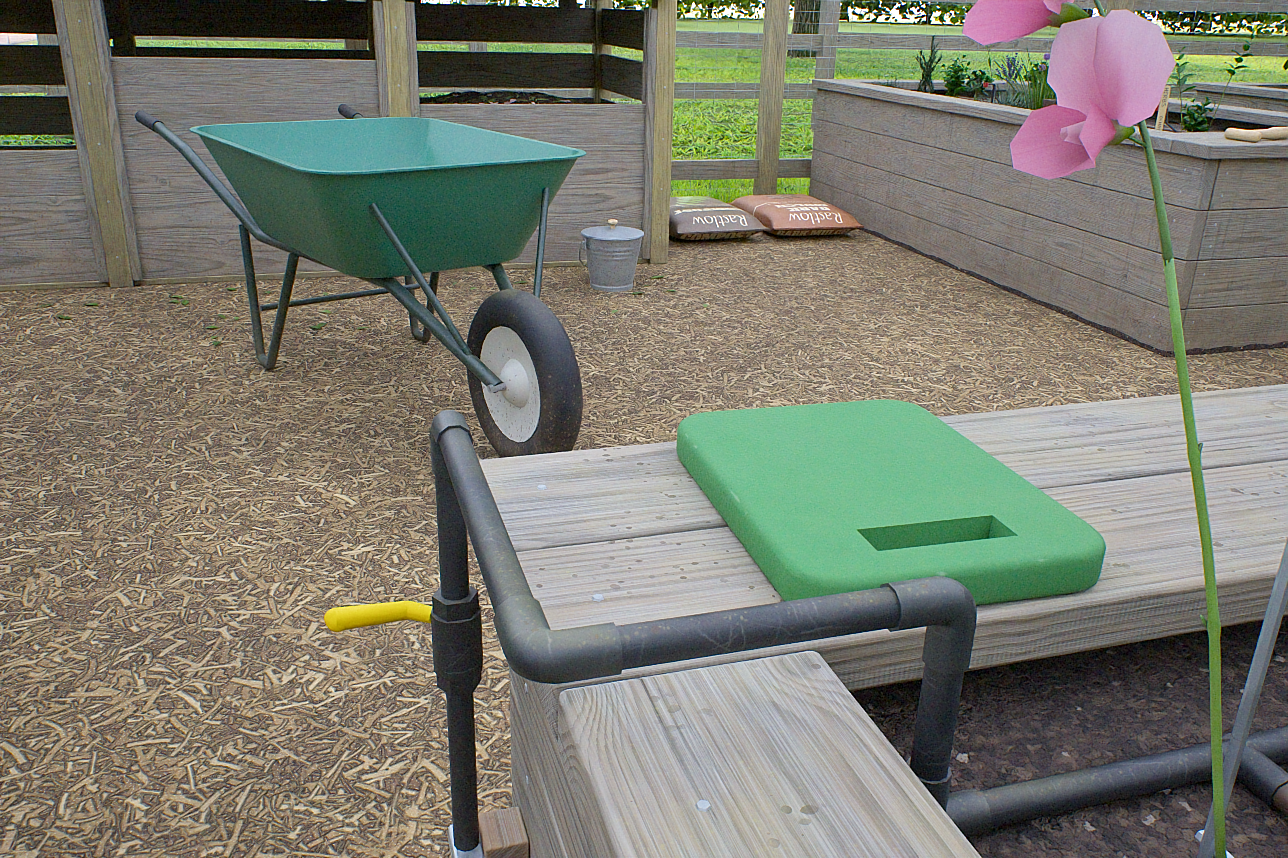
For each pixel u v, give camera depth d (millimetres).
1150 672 678
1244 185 2919
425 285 2103
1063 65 234
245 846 1215
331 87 3448
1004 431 848
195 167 2743
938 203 4098
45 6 3836
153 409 2467
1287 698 659
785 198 4717
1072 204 3376
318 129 2774
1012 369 2918
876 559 587
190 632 1616
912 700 641
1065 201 3407
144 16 3938
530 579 612
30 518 1947
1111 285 3243
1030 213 3577
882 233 4520
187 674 1517
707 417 781
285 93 3415
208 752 1363
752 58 19583
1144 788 561
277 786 1308
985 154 3786
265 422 2412
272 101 3412
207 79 3335
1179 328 249
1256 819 560
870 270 3977
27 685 1483
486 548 501
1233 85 5398
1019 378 2848
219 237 3514
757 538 623
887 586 475
